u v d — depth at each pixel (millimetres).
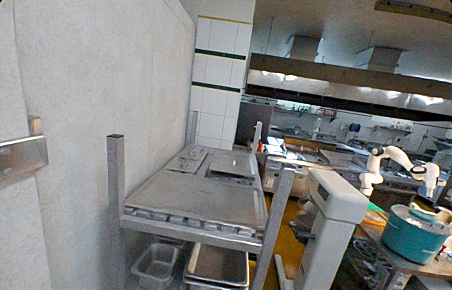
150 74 827
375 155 2094
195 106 1525
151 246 872
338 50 4162
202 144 1608
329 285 1633
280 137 7282
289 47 3952
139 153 852
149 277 729
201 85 1476
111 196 579
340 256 1542
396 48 3539
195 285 754
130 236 904
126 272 930
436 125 6691
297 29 3374
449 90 2918
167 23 904
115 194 576
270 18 3104
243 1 1305
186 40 1200
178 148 1435
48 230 470
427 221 1355
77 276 600
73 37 447
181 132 1440
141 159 880
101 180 629
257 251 595
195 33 1386
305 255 1718
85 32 476
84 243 603
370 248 1972
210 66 1432
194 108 1530
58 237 503
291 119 7061
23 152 299
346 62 5033
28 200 331
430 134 6789
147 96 835
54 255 501
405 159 1898
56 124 442
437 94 2849
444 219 1821
